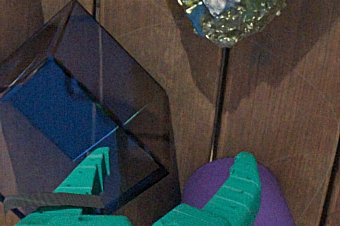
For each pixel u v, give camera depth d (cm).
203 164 35.3
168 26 32.7
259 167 34.0
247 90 33.2
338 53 31.7
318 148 33.8
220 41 28.4
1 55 34.8
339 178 34.3
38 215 20.3
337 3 30.8
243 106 33.6
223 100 33.9
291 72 32.5
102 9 33.0
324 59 31.9
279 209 30.3
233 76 33.1
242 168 22.4
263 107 33.4
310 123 33.3
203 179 33.6
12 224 39.0
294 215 35.6
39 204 20.2
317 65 32.1
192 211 18.3
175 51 33.1
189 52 33.0
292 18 31.4
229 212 19.8
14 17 33.9
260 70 32.7
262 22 28.5
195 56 33.0
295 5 31.2
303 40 31.8
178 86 33.8
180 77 33.6
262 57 32.4
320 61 32.0
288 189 35.0
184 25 32.5
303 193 35.0
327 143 33.6
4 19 34.0
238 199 20.5
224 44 28.5
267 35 32.0
